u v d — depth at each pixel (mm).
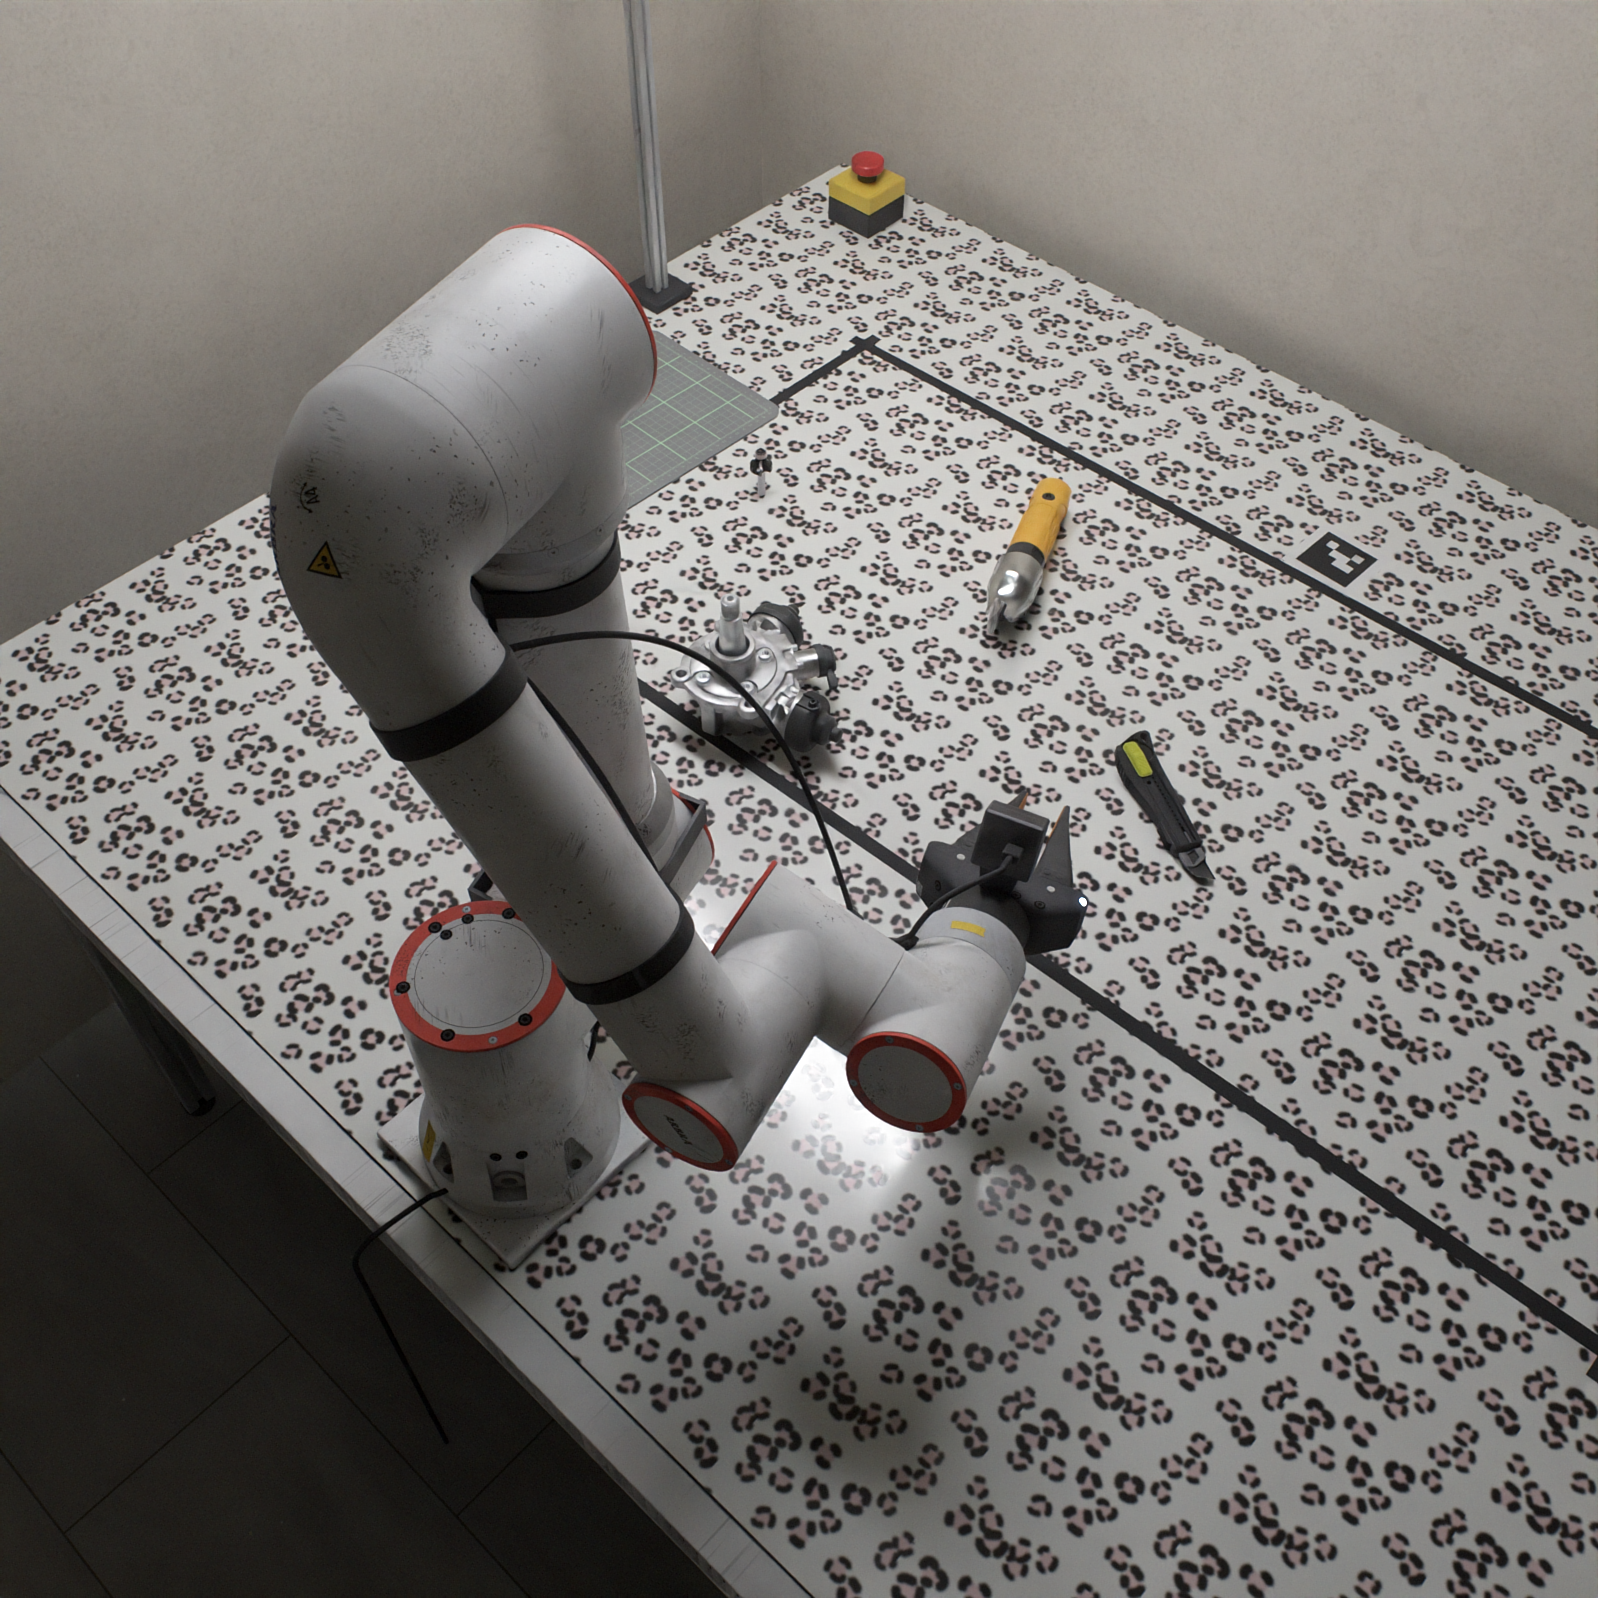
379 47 1716
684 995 907
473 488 764
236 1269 1969
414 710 783
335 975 1311
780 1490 1062
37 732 1473
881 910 1356
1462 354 1707
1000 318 1889
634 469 1707
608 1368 1112
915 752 1466
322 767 1449
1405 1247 1172
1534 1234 1179
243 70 1614
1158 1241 1173
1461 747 1475
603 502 871
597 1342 1123
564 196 2029
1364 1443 1084
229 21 1576
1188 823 1401
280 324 1812
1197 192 1814
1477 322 1674
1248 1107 1242
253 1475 1818
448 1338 1917
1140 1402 1100
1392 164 1637
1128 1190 1198
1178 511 1676
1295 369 1862
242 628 1559
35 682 1512
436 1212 1183
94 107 1522
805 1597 1024
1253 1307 1143
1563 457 1696
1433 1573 1033
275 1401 1869
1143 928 1346
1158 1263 1163
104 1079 2131
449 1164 1171
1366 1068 1264
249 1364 1896
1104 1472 1071
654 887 890
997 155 1979
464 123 1853
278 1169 2052
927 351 1847
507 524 798
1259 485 1704
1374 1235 1177
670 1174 1203
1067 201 1946
